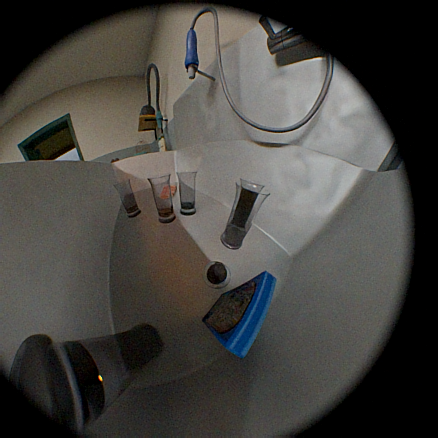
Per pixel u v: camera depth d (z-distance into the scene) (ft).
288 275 0.481
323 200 0.232
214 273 0.601
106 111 1.389
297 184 0.394
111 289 0.535
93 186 0.711
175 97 0.852
